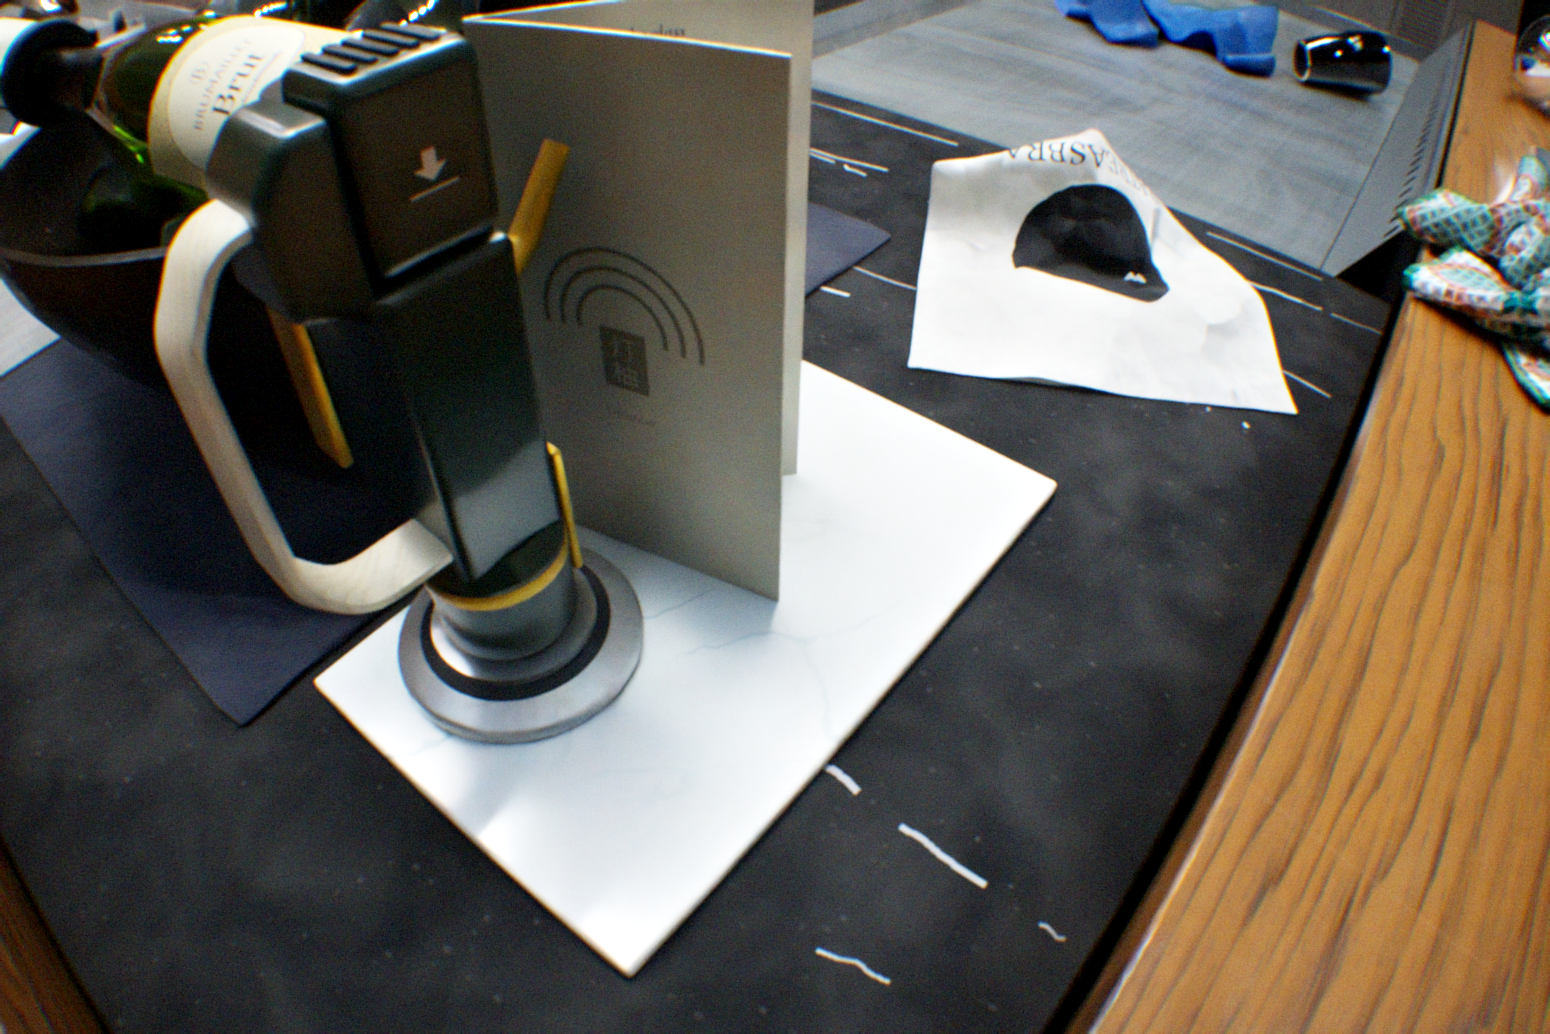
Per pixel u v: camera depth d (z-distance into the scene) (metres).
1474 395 0.357
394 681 0.332
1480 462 0.325
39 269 0.284
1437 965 0.191
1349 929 0.201
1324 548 0.298
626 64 0.233
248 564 0.374
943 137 0.686
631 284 0.286
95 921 0.263
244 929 0.269
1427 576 0.282
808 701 0.331
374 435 0.277
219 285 0.292
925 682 0.345
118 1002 0.245
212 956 0.261
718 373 0.295
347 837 0.295
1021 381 0.471
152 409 0.449
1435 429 0.339
